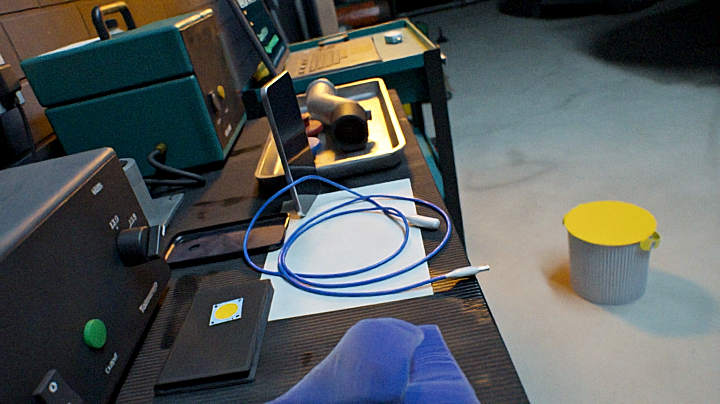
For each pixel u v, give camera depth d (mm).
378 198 602
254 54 2679
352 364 303
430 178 621
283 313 442
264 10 1310
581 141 2662
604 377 1339
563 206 2135
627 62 3687
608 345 1431
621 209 1588
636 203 2038
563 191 2245
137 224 459
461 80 4167
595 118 2894
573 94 3322
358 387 288
